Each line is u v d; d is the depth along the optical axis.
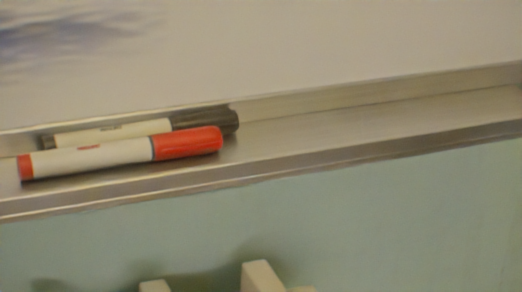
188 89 0.707
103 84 0.679
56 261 0.753
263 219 0.809
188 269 0.805
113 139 0.679
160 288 0.742
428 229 0.887
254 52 0.713
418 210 0.871
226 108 0.715
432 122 0.754
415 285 0.917
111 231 0.759
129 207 0.754
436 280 0.925
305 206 0.820
